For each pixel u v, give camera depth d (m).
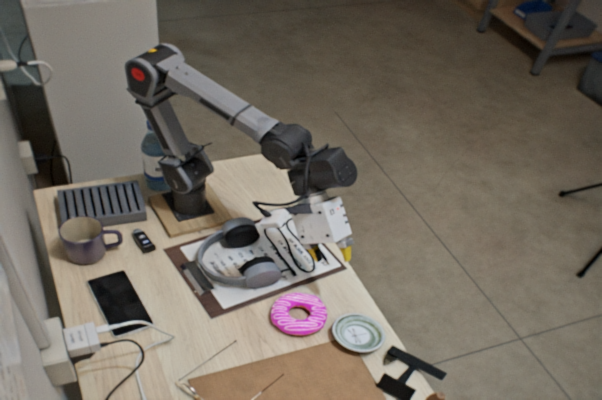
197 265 1.253
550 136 2.920
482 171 2.685
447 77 3.220
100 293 1.185
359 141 2.759
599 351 2.054
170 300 1.198
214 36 3.308
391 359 1.133
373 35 3.473
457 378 1.932
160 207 1.355
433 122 2.917
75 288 1.199
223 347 1.134
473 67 3.318
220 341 1.142
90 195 1.372
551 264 2.321
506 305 2.160
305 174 1.021
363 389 1.093
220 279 1.210
